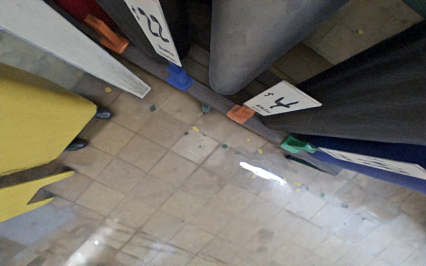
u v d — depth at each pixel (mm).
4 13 111
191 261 468
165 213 441
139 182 423
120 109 393
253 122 267
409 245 509
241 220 459
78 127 297
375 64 83
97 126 396
